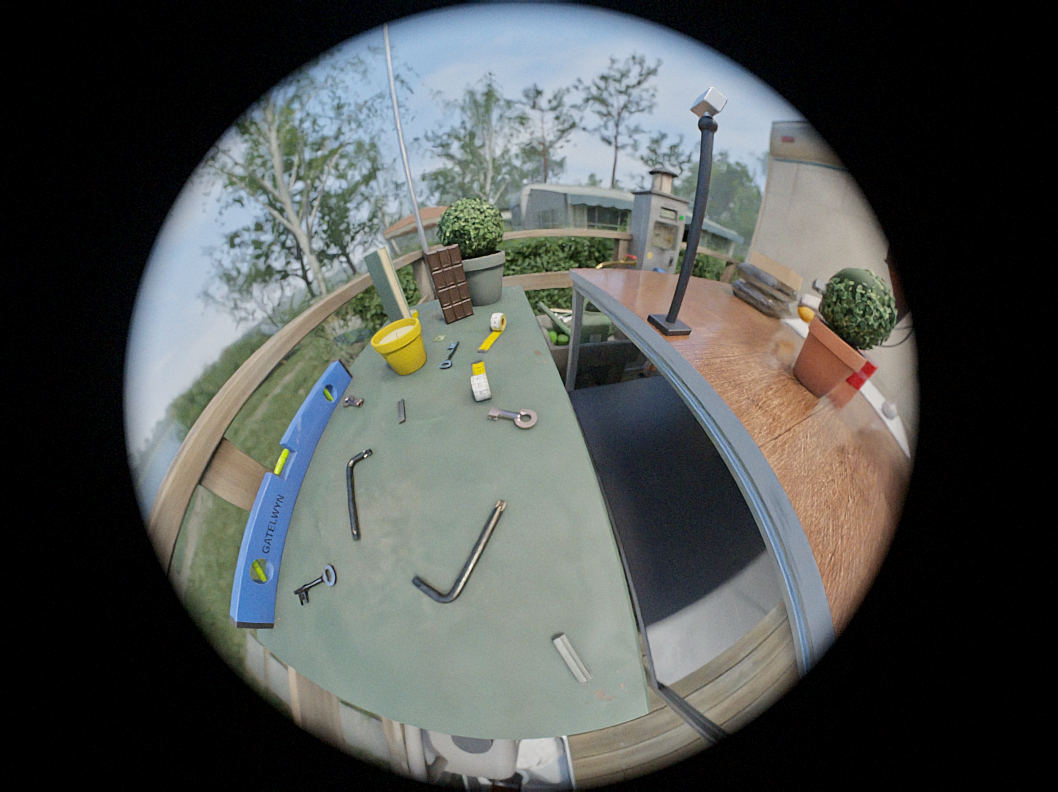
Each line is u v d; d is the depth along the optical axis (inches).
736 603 9.54
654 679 6.85
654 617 12.35
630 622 3.46
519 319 16.52
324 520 5.96
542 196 124.19
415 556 5.42
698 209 5.62
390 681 1.98
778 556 3.05
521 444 8.44
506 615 4.12
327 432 9.66
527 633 3.68
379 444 8.89
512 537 5.92
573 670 2.58
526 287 40.64
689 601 12.33
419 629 3.61
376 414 10.38
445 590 4.66
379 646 2.87
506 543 5.79
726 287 21.63
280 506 5.31
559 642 3.30
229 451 3.75
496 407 9.99
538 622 3.91
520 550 5.59
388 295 13.33
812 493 2.82
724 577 12.62
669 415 31.45
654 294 16.06
